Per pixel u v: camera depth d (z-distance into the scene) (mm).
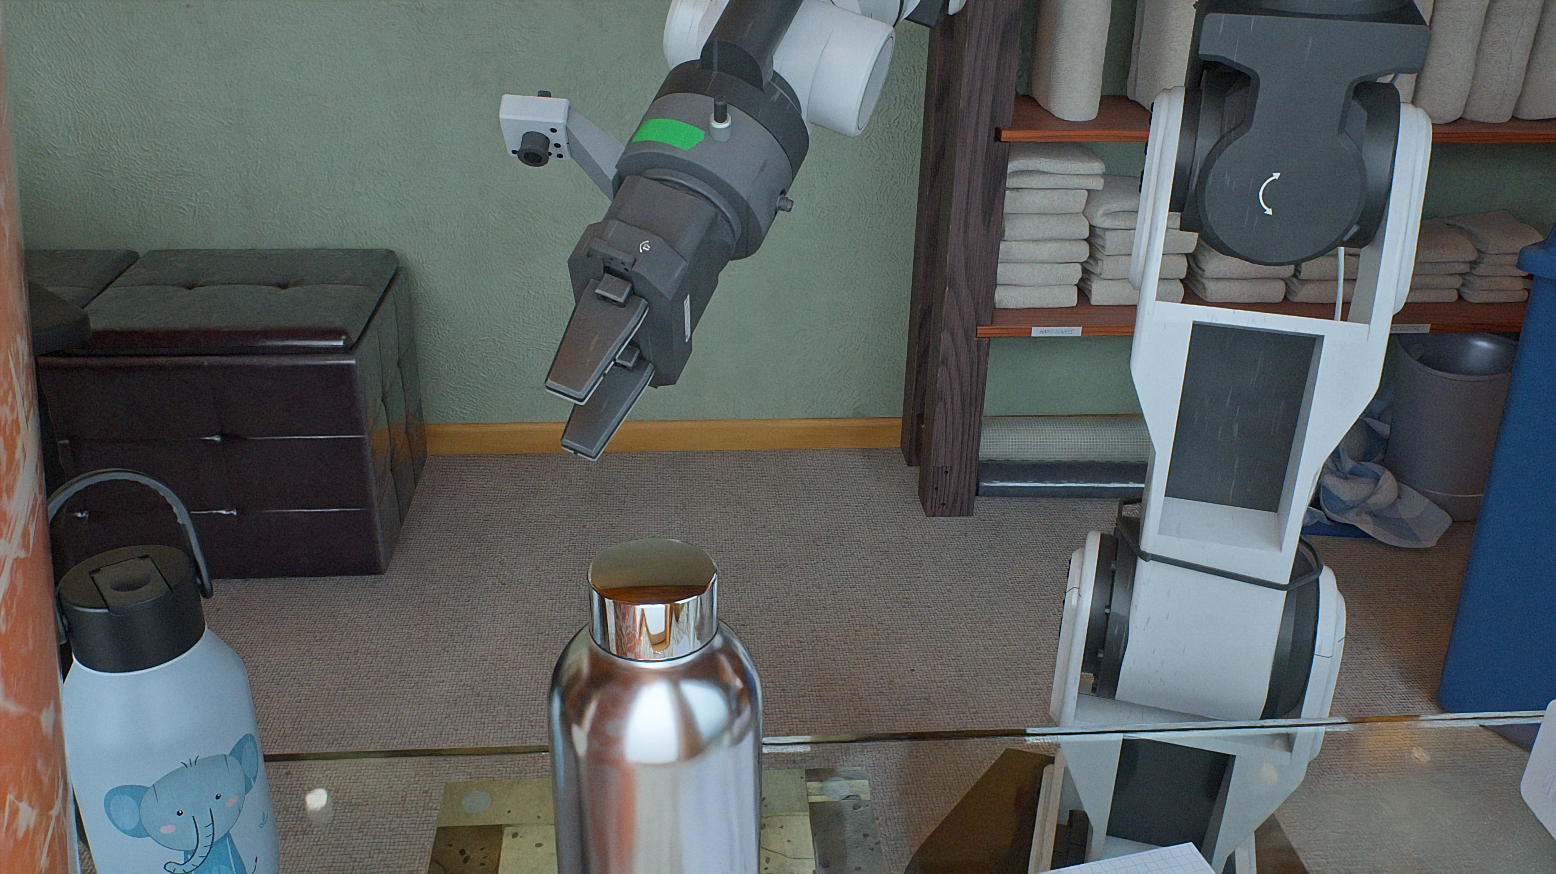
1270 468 945
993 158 2145
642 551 409
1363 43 789
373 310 2202
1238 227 863
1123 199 2301
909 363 2576
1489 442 2381
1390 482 2429
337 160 2366
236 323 2021
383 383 2203
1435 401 2377
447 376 2566
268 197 2385
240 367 2010
